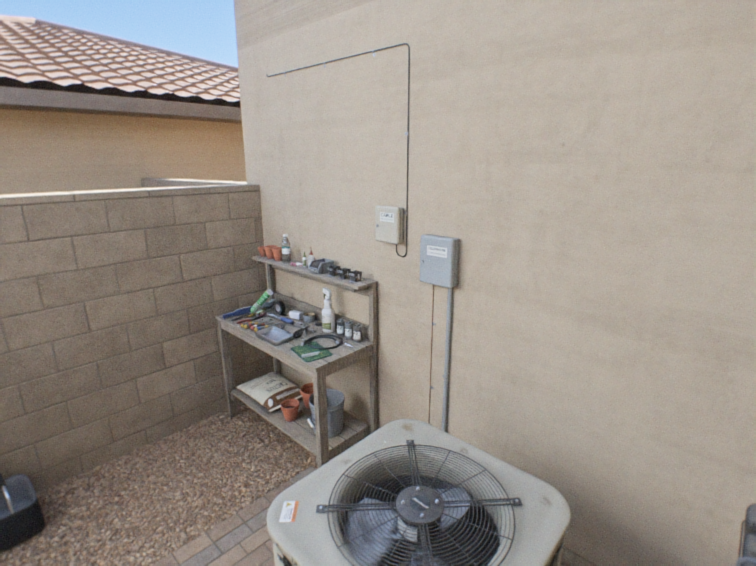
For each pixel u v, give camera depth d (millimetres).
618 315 1653
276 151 3019
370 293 2545
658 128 1440
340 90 2461
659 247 1510
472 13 1818
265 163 3145
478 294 2085
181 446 2933
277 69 2829
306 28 2556
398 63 2140
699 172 1385
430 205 2179
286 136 2903
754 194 1298
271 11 2755
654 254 1526
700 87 1337
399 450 1588
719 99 1310
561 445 1932
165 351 2938
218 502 2440
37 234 2282
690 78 1351
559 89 1638
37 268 2309
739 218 1336
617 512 1806
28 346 2342
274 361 3531
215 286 3133
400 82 2156
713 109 1326
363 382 2849
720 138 1329
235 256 3211
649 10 1388
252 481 2610
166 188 2790
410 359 2499
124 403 2790
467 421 2291
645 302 1577
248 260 3300
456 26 1882
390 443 1652
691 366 1511
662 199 1475
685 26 1331
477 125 1910
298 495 1386
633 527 1769
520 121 1771
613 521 1826
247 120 3201
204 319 3113
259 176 3236
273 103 2933
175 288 2914
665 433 1614
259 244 3347
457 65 1918
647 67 1426
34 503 2160
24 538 2134
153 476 2635
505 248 1935
